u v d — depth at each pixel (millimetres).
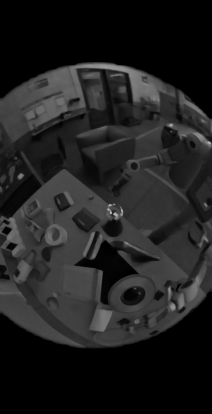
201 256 193
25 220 678
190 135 182
